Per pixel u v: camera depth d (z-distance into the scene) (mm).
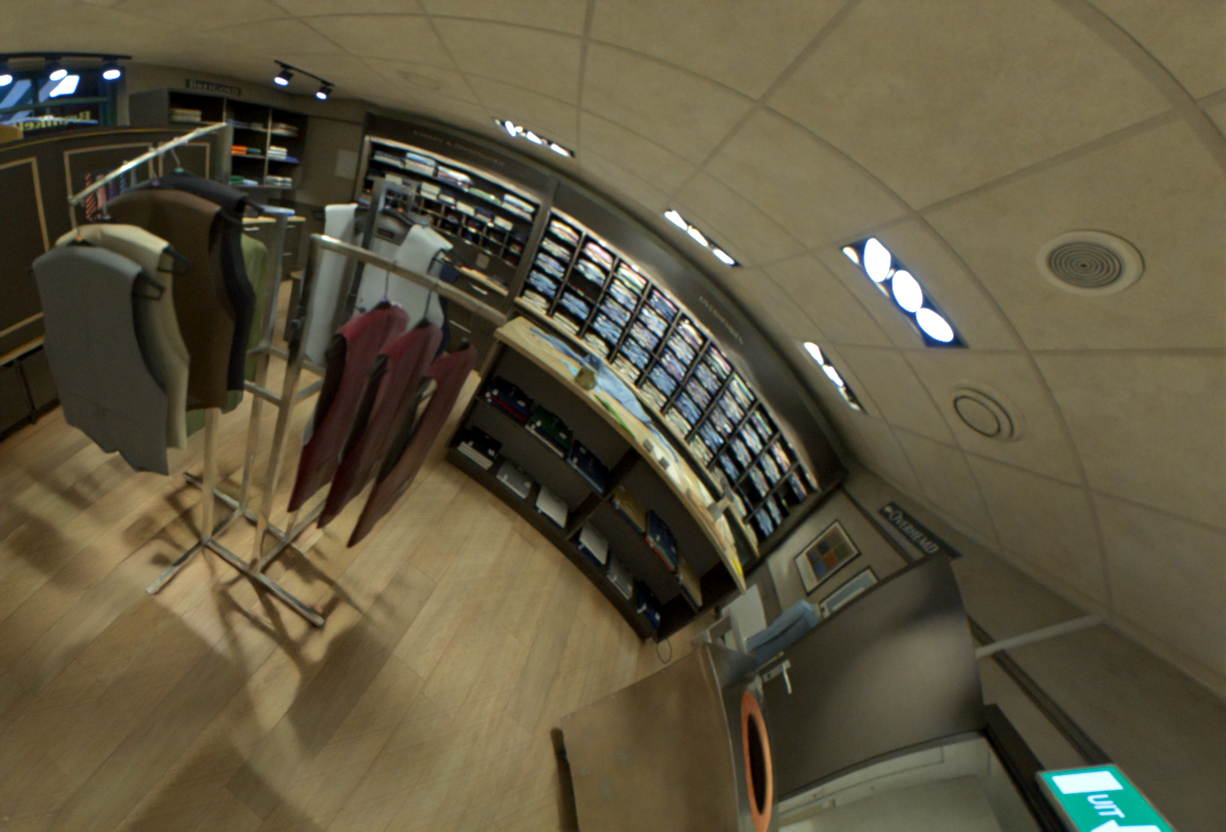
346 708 1562
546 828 1418
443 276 699
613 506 1402
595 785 1231
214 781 1471
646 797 965
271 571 1742
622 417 1081
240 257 552
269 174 1818
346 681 1595
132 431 827
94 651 1613
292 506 990
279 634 1650
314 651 1630
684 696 803
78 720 1528
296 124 999
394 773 1487
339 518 1854
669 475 978
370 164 1240
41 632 1637
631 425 1074
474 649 1658
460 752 1515
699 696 734
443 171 899
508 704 1583
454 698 1584
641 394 1463
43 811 1425
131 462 980
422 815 1440
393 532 1841
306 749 1511
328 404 785
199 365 776
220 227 464
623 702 1095
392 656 1634
